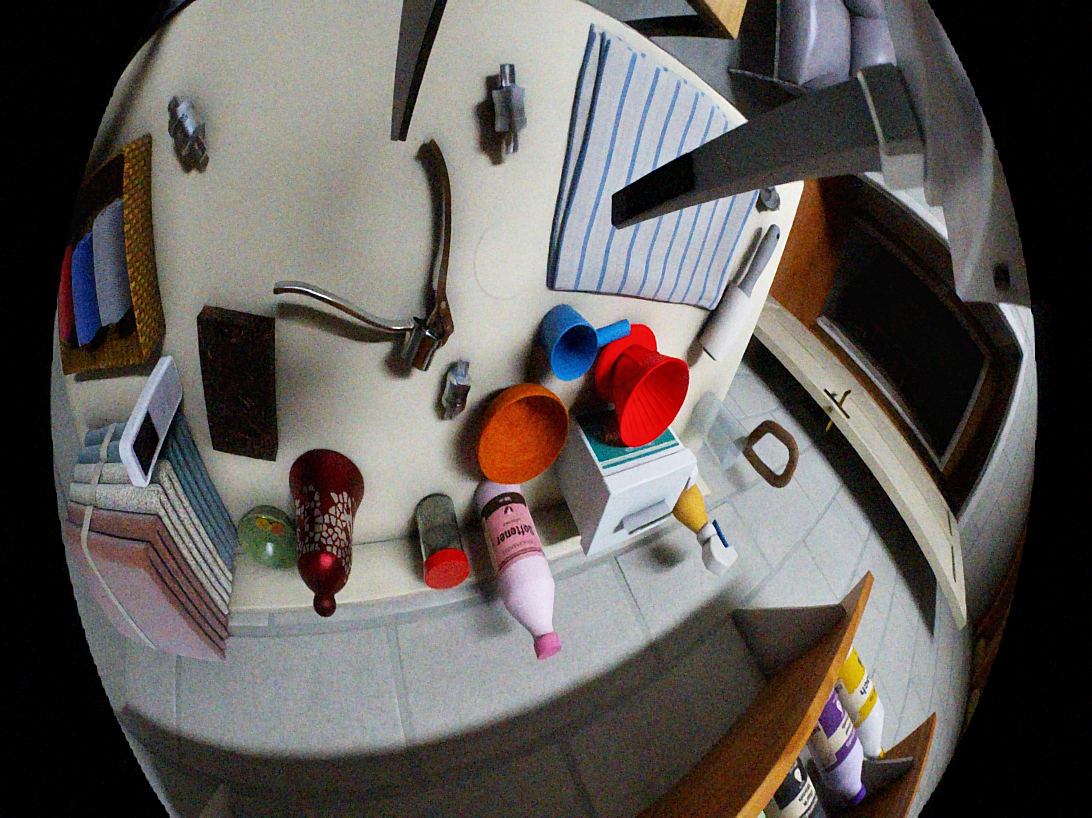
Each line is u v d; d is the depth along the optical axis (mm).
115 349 121
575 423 474
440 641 414
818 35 648
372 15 162
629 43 247
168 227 143
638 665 449
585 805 298
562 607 497
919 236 1477
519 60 230
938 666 358
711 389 638
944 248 1217
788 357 1145
